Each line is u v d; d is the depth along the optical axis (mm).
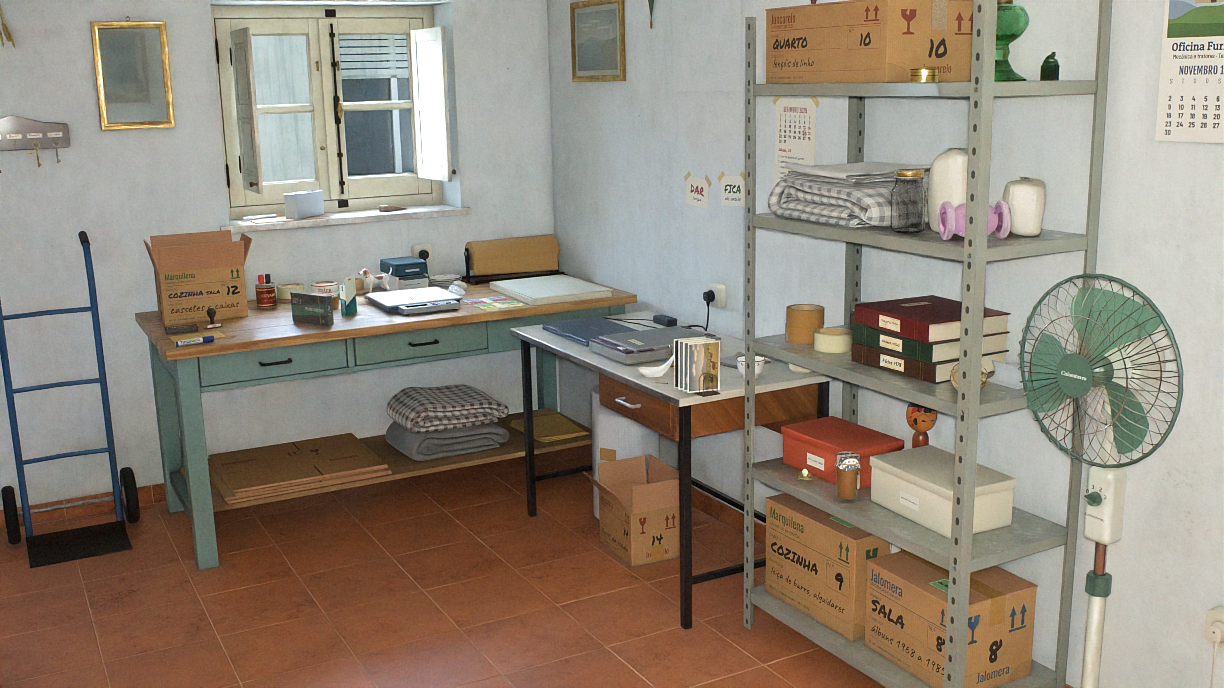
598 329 4252
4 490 4316
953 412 2708
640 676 3320
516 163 5284
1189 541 2681
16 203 4344
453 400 4792
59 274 4461
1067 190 2865
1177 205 2603
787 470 3433
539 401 5440
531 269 5159
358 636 3593
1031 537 2893
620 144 4789
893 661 3110
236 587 3963
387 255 5075
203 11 4535
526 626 3639
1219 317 2546
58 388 4533
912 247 2759
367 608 3786
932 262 3307
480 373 5389
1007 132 3008
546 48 5250
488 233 5281
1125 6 2653
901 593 3045
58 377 4526
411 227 5103
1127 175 2708
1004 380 2877
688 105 4309
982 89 2504
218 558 4212
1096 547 2595
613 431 4376
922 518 2984
